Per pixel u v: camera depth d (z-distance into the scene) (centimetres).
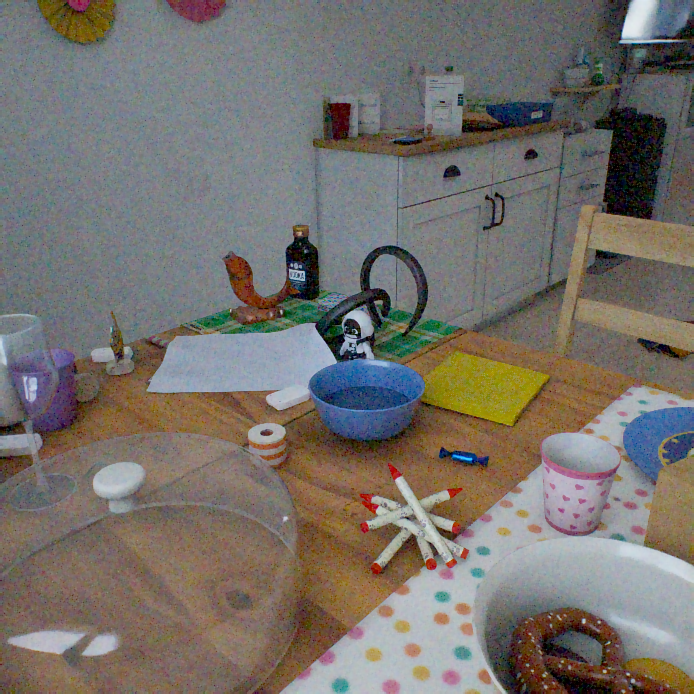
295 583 54.0
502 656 49.6
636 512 69.0
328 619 56.5
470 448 80.6
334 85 257.0
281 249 258.3
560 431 84.0
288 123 245.1
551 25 361.8
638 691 45.1
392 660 52.6
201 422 87.4
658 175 439.9
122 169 202.3
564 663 46.8
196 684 50.9
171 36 203.3
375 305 125.7
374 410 76.6
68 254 196.7
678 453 78.8
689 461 58.7
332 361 96.7
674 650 50.8
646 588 52.3
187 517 69.3
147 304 220.6
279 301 122.8
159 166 211.1
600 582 53.5
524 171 295.2
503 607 50.6
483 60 324.4
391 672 51.6
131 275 213.6
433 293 268.2
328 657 52.9
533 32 350.6
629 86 435.9
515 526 67.2
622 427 84.6
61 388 83.9
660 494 57.7
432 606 57.6
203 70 214.0
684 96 417.7
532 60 356.9
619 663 47.9
